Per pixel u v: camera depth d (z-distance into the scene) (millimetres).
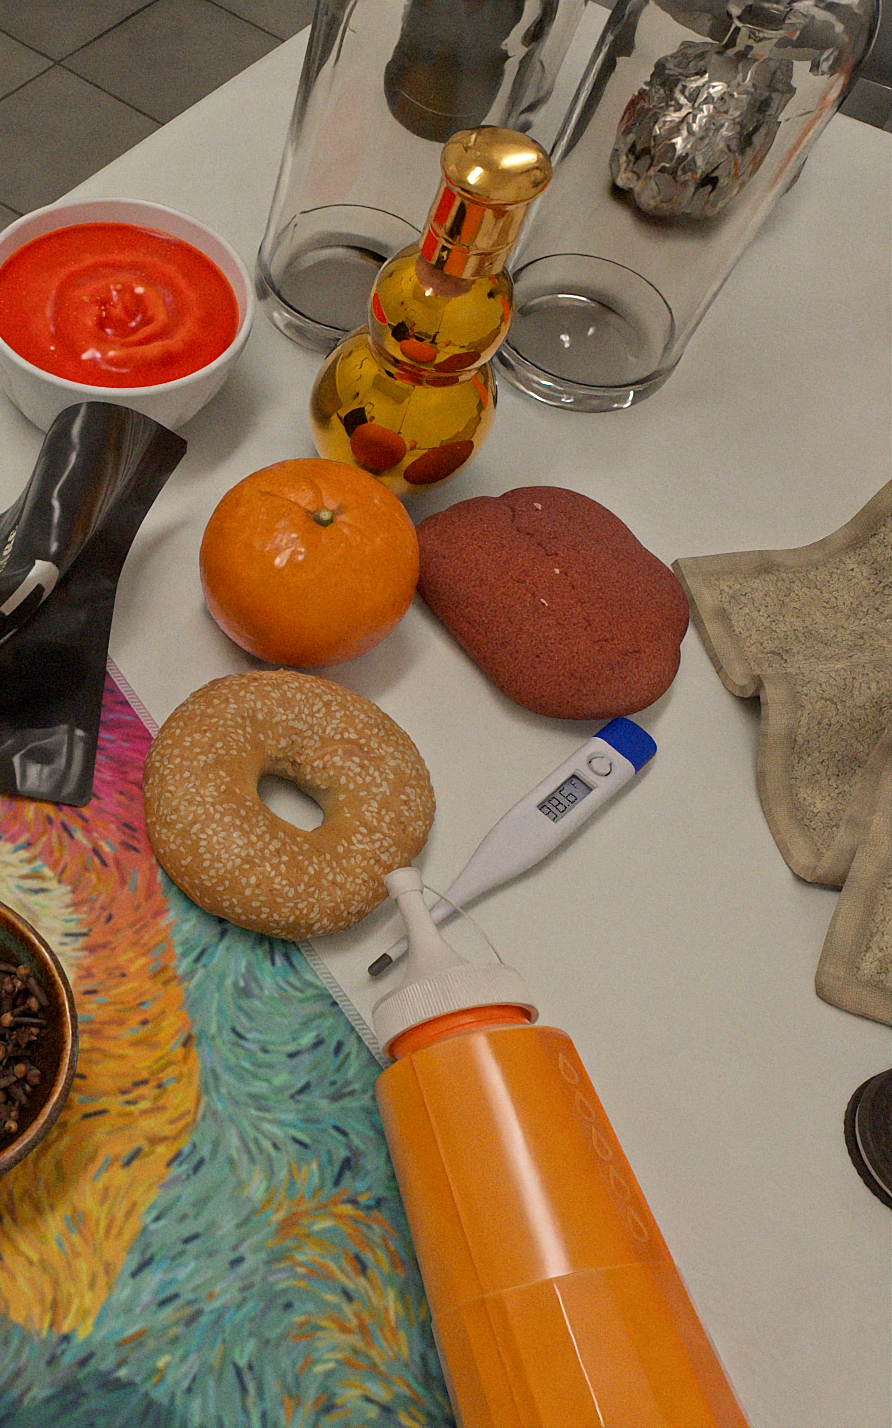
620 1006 374
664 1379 269
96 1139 352
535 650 404
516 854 386
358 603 388
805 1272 340
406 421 420
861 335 506
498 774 410
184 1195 346
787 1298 337
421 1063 320
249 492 403
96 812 400
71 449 373
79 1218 343
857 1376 328
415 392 416
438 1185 307
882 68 612
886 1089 353
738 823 403
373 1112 357
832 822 399
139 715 417
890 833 377
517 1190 295
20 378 440
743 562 442
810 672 403
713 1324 333
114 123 1919
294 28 2040
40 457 383
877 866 376
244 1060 363
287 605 390
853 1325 334
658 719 420
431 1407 322
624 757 401
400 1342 329
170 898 387
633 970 379
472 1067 312
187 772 376
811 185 548
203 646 432
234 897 365
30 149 1887
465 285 387
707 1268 340
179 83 1967
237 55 2004
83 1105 357
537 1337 279
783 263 525
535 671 404
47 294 460
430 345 396
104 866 391
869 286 519
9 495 461
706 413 485
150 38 2021
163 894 387
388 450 426
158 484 434
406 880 363
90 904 385
